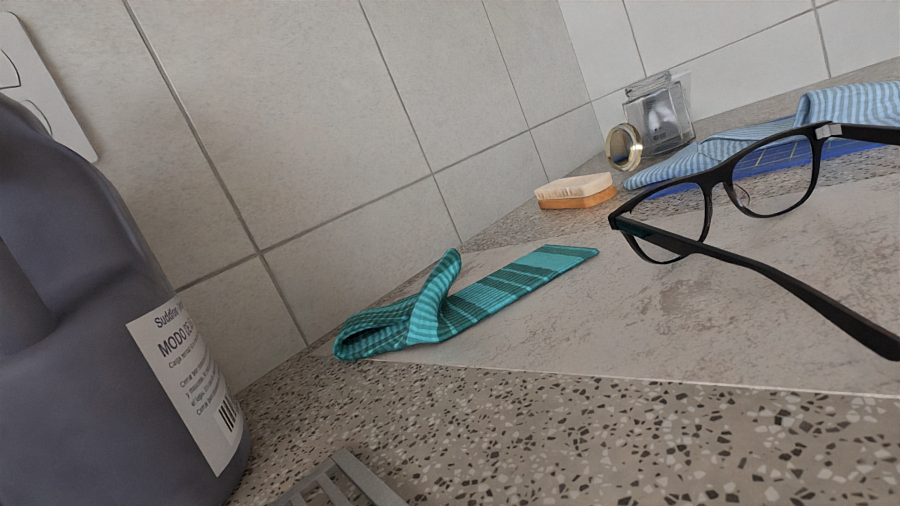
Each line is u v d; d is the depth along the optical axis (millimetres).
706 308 215
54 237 228
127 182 357
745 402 153
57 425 182
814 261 216
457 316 330
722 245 273
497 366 245
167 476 203
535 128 767
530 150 749
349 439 237
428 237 568
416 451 203
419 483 181
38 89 323
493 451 182
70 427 184
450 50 643
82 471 186
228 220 406
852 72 630
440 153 602
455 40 654
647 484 138
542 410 194
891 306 167
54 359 182
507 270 387
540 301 306
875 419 128
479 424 203
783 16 684
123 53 367
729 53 745
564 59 867
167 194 375
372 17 552
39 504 182
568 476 154
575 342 235
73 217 232
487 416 206
